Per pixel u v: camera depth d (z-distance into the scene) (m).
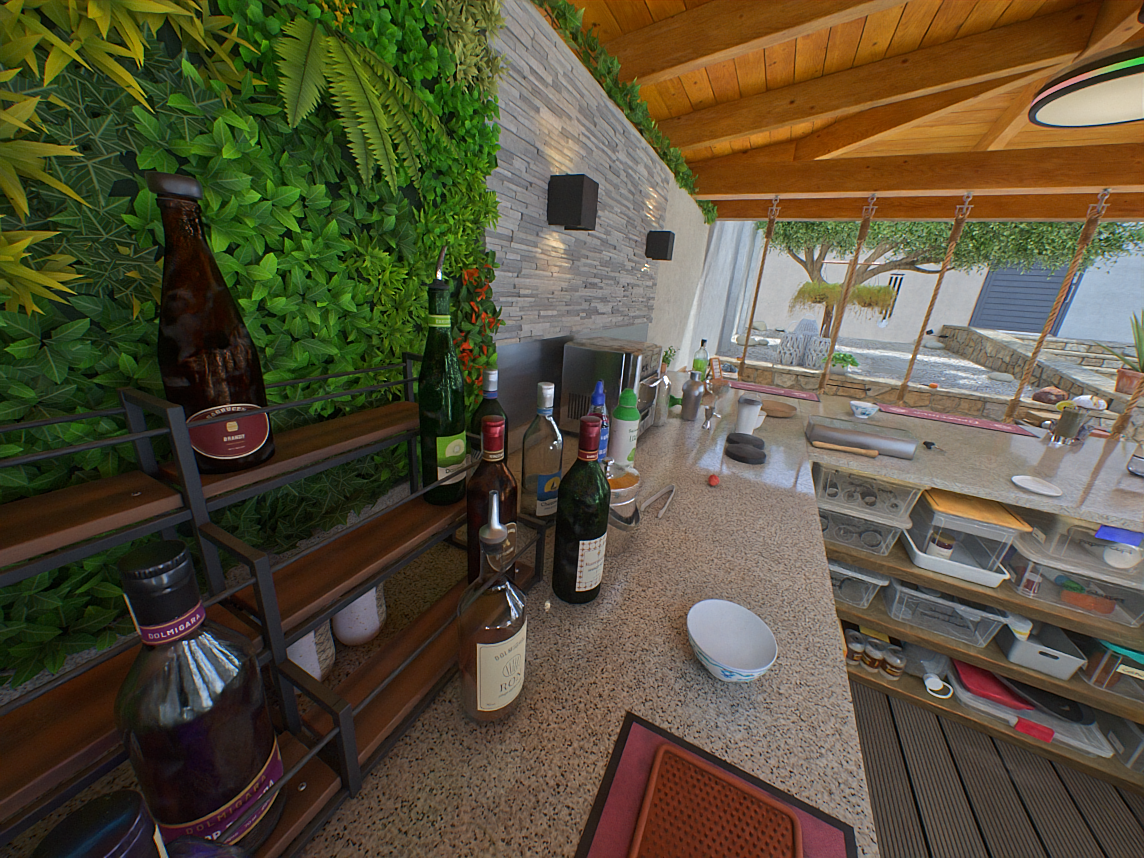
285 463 0.478
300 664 0.473
